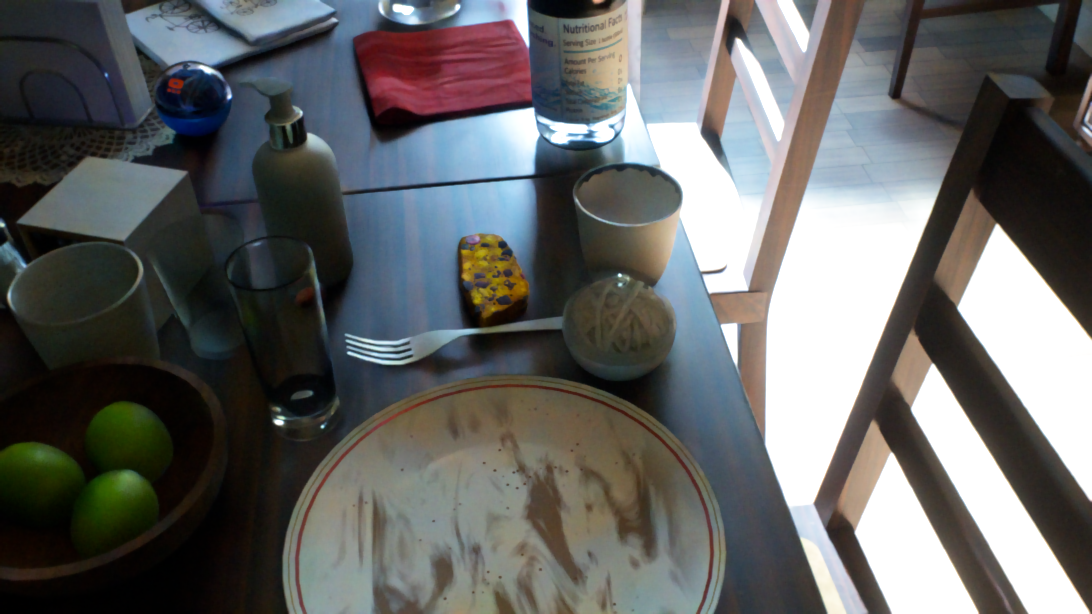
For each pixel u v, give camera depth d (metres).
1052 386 1.771
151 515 0.610
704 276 1.304
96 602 0.611
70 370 0.671
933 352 0.827
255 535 0.645
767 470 0.676
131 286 0.732
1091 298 0.648
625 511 0.646
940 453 1.665
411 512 0.648
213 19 1.164
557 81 0.906
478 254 0.824
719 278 1.301
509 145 0.971
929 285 0.815
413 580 0.611
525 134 0.985
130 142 0.986
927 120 2.411
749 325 1.322
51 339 0.670
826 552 0.994
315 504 0.639
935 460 0.850
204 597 0.612
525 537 0.633
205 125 0.962
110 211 0.753
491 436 0.692
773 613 0.598
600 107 0.922
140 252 0.748
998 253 2.042
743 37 1.403
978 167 0.746
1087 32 2.624
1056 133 0.687
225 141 0.984
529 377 0.714
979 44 2.681
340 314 0.797
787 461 1.658
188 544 0.640
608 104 0.925
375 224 0.882
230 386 0.742
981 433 0.767
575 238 0.863
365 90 1.051
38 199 0.918
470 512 0.648
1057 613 1.447
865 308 1.928
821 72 1.089
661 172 0.774
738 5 1.417
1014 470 0.730
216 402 0.647
